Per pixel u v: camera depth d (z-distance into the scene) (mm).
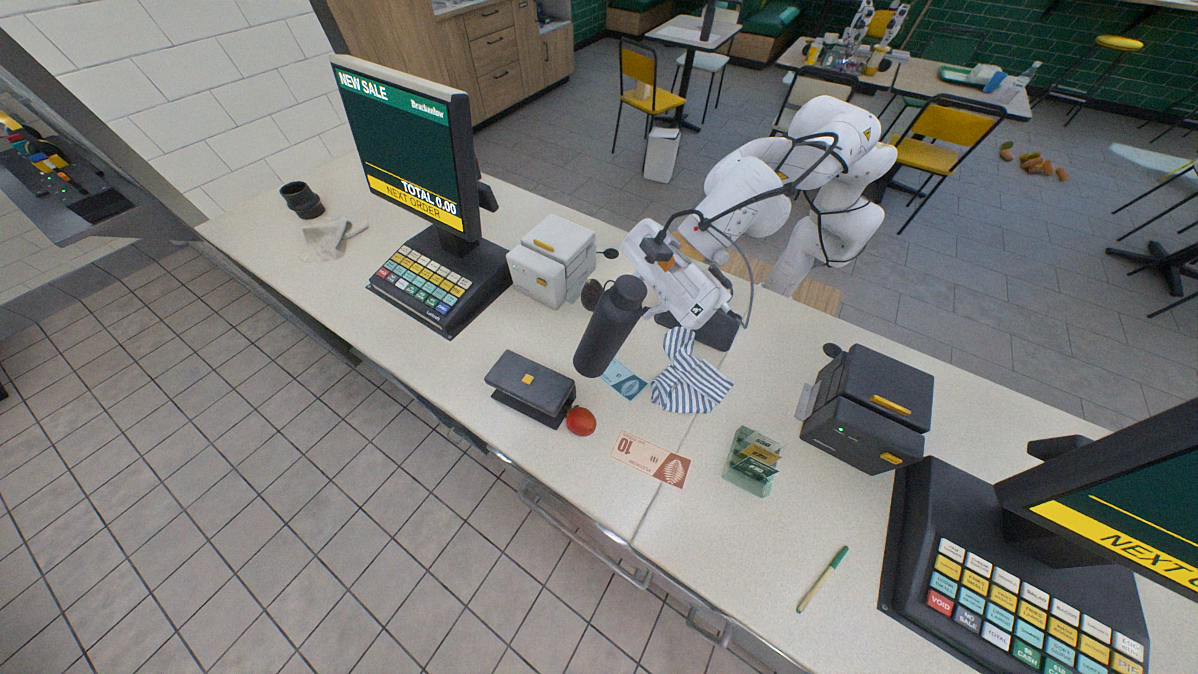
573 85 3971
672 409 731
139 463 1514
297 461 1532
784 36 4394
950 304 2130
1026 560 537
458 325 853
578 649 1190
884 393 617
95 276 2053
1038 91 3970
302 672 1143
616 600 1269
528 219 1104
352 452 1559
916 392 619
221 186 1072
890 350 836
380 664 1158
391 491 1468
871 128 560
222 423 1625
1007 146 3219
